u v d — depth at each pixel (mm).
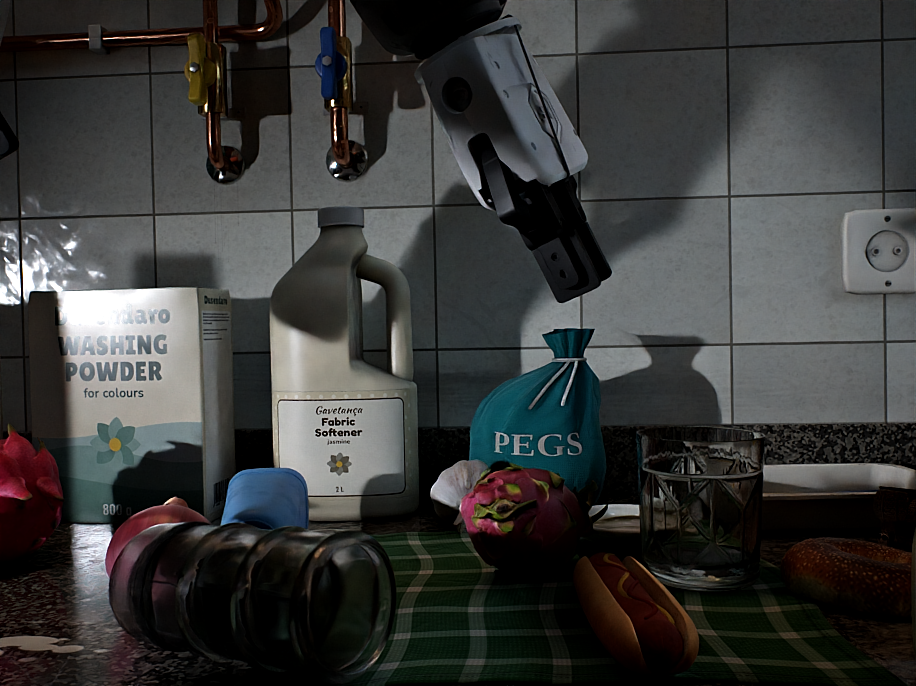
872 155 890
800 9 893
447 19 543
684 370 911
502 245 924
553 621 524
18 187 967
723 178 903
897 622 513
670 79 905
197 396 798
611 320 916
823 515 719
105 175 958
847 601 525
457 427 918
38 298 823
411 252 932
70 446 821
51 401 823
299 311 801
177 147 950
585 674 442
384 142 932
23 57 963
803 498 712
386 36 555
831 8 890
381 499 803
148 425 807
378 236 934
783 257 900
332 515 802
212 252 950
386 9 540
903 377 893
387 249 934
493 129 531
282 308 807
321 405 799
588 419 797
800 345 901
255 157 944
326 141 937
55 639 511
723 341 907
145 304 805
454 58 532
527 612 540
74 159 960
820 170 895
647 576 509
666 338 912
